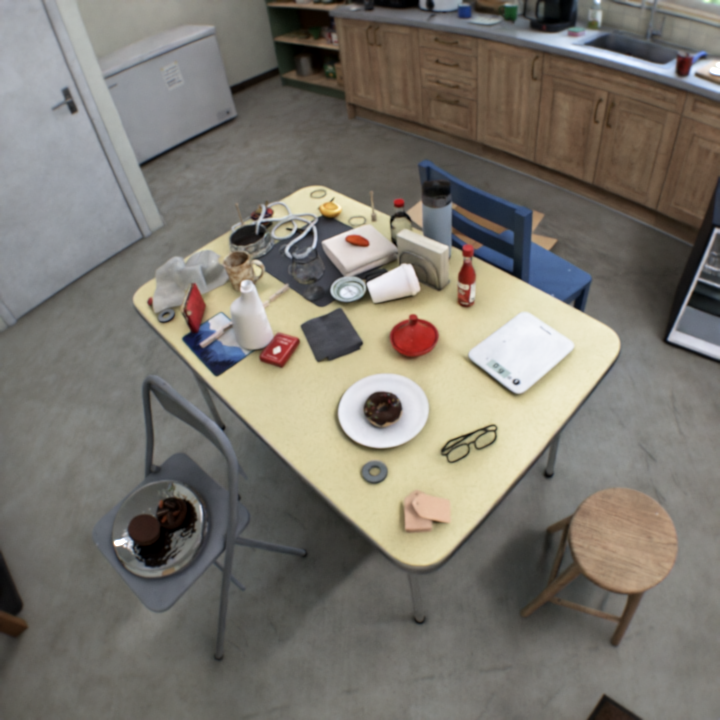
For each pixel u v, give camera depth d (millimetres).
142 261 2942
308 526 1763
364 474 1044
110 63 3315
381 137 3664
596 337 1230
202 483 1405
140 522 1275
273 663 1453
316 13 4170
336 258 1460
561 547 1430
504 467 1029
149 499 1362
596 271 2480
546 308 1312
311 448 1107
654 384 1995
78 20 2131
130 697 1387
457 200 1440
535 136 2829
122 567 1247
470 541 1667
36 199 2480
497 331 1252
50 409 2238
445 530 954
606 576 1121
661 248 2558
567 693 1300
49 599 1620
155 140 3794
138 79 3416
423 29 2876
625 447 1825
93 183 2685
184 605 1596
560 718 1255
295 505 1822
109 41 3613
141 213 3002
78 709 1355
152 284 1555
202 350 1334
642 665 1314
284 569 1663
